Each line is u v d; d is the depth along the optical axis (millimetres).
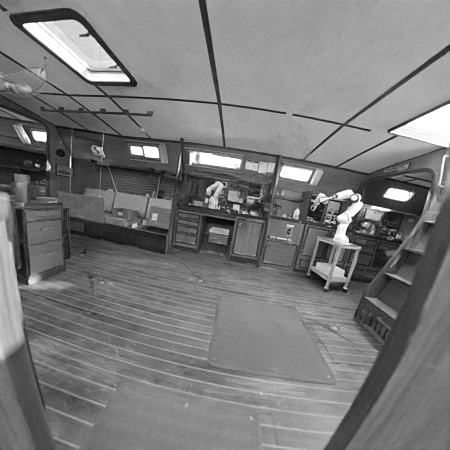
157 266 1833
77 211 2226
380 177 1813
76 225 2274
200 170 2418
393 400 202
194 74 986
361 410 244
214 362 805
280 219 2227
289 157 2075
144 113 1580
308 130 1429
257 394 674
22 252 1017
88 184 2765
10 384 282
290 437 526
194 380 697
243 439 506
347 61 702
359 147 1503
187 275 1757
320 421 584
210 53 804
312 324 1230
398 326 224
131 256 1961
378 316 1132
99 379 615
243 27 643
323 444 509
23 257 1024
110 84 1156
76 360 665
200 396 631
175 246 2480
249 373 769
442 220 192
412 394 182
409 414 178
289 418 589
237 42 721
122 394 580
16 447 290
